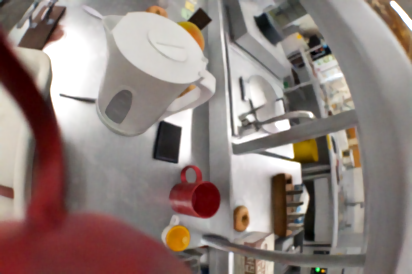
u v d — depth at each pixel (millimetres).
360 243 1240
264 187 666
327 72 3976
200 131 508
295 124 2516
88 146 296
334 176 1690
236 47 815
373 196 119
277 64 961
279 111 875
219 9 641
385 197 54
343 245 1398
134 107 242
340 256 171
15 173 85
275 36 884
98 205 282
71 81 284
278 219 658
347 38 55
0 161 80
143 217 340
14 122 100
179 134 439
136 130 339
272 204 684
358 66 61
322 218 1703
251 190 606
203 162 489
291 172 876
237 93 684
